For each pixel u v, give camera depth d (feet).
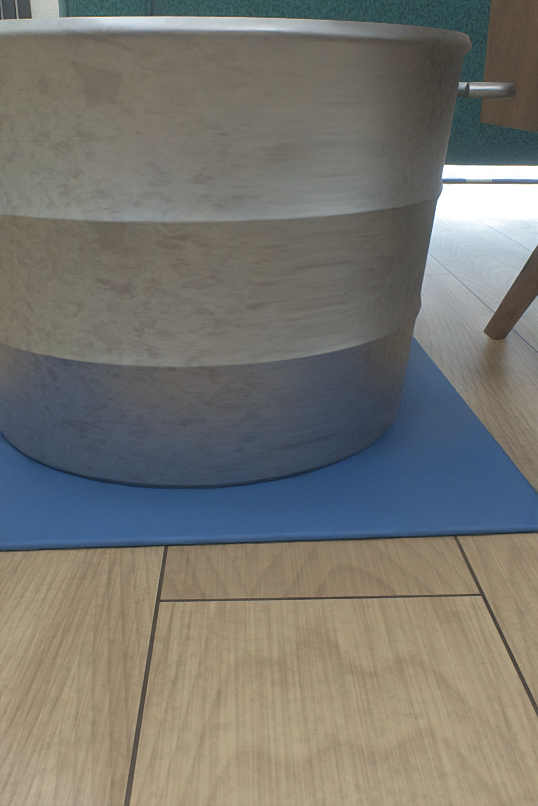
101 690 1.068
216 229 1.310
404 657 1.133
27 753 0.965
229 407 1.477
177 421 1.480
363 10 3.154
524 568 1.342
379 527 1.428
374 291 1.519
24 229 1.370
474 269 3.485
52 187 1.307
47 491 1.547
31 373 1.530
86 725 1.009
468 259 3.681
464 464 1.664
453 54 1.465
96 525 1.430
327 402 1.560
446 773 0.941
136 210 1.292
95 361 1.436
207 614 1.224
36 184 1.315
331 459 1.640
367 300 1.514
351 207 1.382
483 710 1.036
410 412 1.924
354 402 1.614
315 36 1.205
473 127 3.338
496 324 2.518
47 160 1.287
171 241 1.317
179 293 1.360
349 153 1.337
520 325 2.685
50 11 10.251
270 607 1.241
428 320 2.735
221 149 1.254
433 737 0.993
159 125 1.229
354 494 1.542
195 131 1.236
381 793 0.914
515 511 1.482
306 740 0.988
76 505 1.497
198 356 1.417
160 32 1.155
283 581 1.306
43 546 1.381
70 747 0.975
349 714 1.030
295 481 1.591
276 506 1.497
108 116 1.228
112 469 1.553
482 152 3.406
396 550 1.393
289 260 1.374
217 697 1.058
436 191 1.602
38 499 1.517
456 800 0.904
